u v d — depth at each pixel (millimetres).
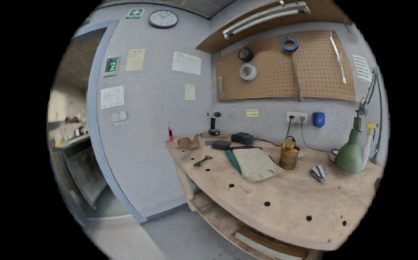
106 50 233
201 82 907
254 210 159
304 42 272
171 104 744
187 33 683
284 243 214
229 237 391
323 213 66
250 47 559
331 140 297
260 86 591
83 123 1120
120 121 474
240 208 172
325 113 318
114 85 394
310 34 211
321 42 184
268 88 552
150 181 646
